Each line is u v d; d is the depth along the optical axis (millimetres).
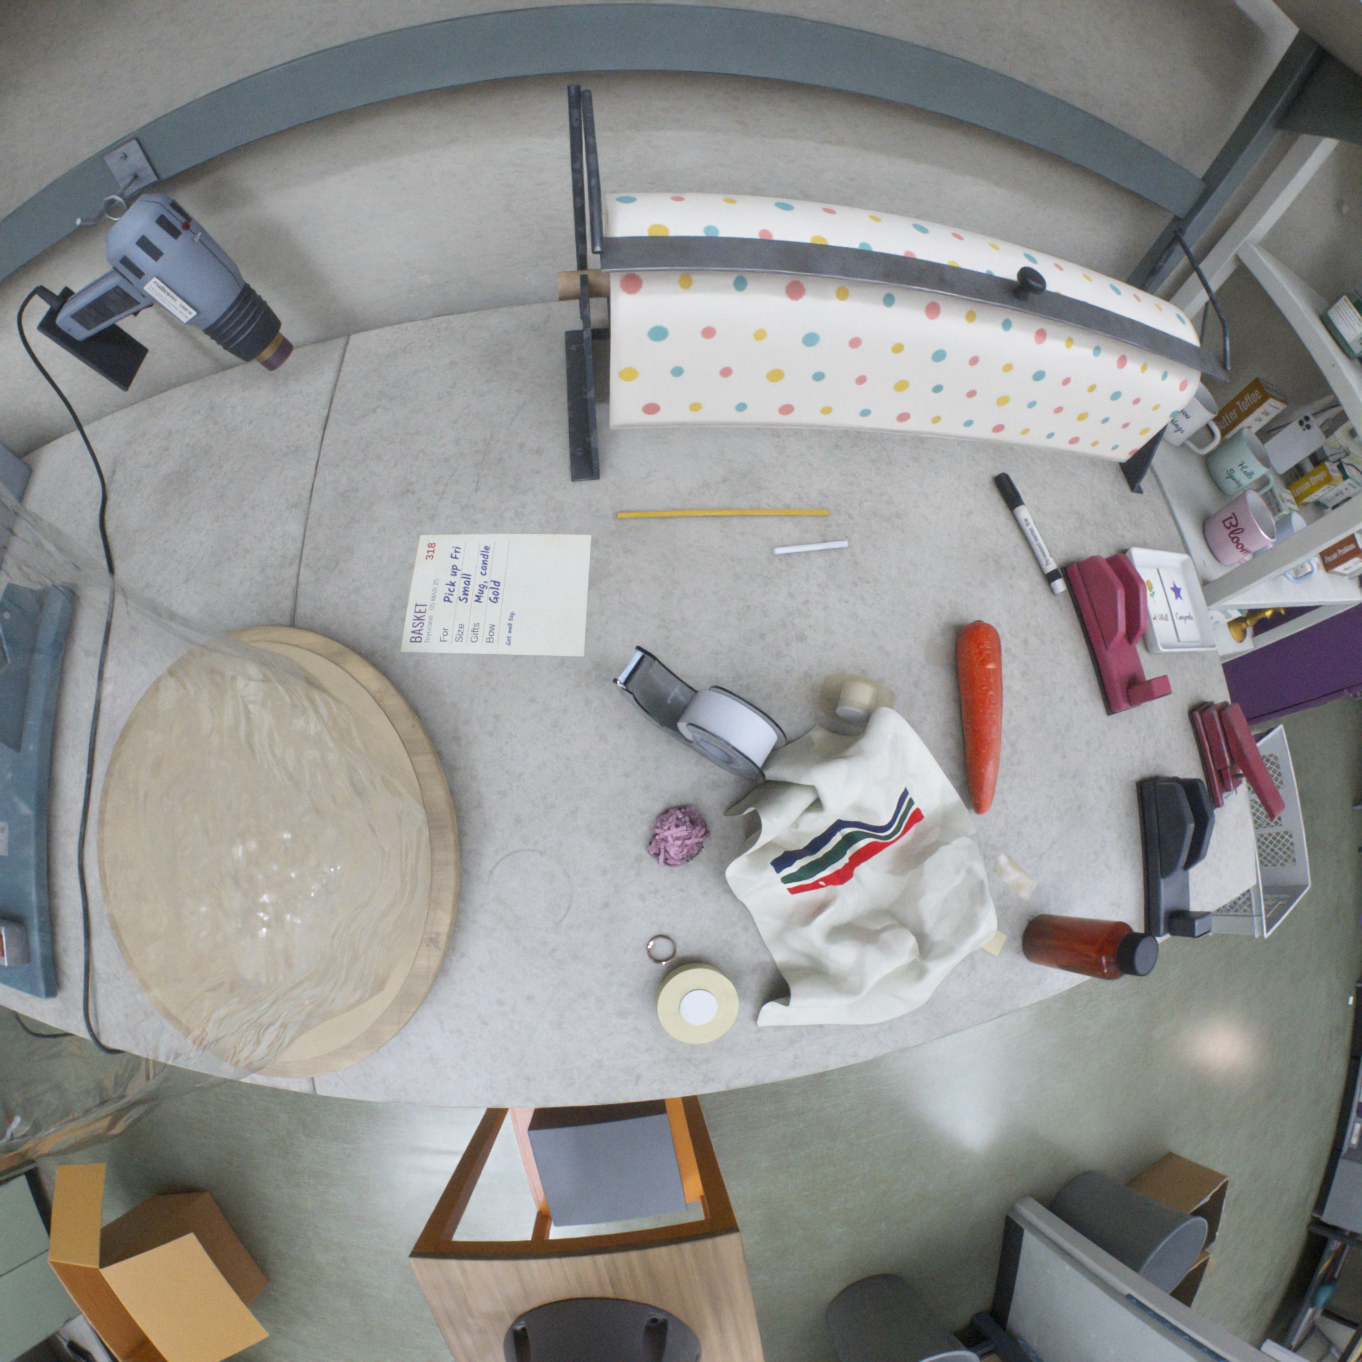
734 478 486
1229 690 1079
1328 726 1423
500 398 504
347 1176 982
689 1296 406
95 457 450
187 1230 732
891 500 488
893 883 389
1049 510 499
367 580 448
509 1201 999
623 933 383
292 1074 304
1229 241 326
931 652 449
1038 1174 1003
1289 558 388
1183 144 260
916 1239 963
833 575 464
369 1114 1044
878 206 455
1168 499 577
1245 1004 1110
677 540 466
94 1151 863
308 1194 949
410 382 509
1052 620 464
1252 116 160
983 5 205
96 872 363
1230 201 297
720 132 380
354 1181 979
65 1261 391
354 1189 972
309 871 345
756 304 339
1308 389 553
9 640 351
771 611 452
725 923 387
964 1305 864
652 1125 873
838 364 388
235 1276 740
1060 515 499
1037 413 431
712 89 334
